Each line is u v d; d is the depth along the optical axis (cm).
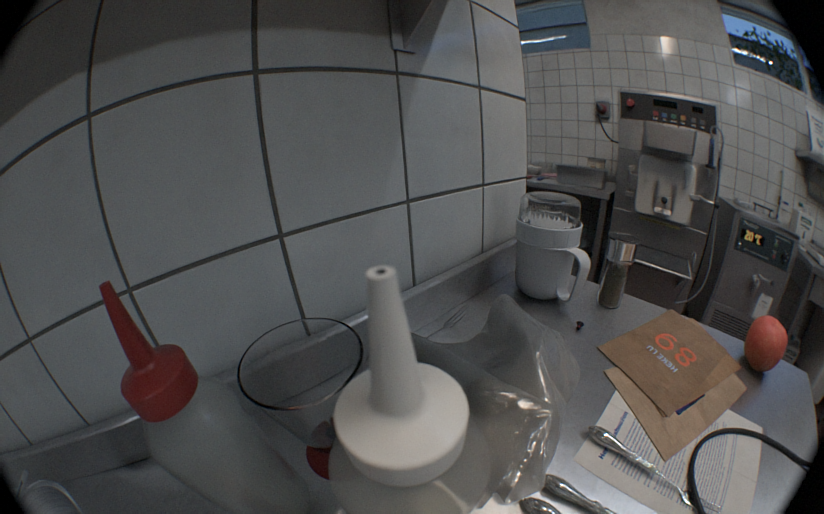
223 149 17.5
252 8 13.9
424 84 27.3
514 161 43.0
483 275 42.7
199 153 16.3
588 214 193.0
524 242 36.7
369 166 26.6
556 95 174.9
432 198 33.4
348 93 22.5
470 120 33.6
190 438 18.9
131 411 15.1
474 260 41.0
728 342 20.0
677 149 69.0
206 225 18.4
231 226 19.8
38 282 7.9
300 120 20.7
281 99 19.0
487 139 36.9
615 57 121.4
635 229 109.1
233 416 22.0
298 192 22.8
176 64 12.2
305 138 21.6
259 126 18.8
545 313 36.3
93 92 8.1
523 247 37.8
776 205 53.5
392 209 30.0
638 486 11.7
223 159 17.8
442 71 28.2
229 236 19.9
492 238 44.7
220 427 21.2
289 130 20.5
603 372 24.4
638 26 92.6
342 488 17.1
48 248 8.5
